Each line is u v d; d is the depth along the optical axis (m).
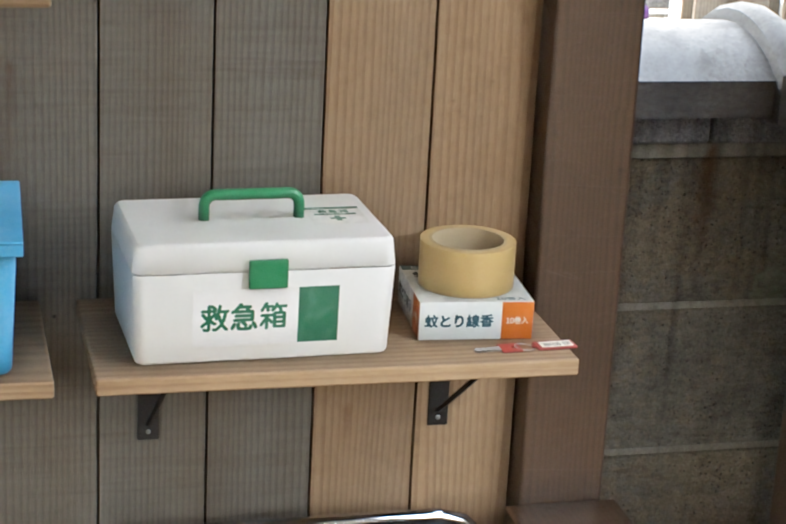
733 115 2.223
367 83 2.026
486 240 2.027
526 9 2.044
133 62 1.956
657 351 2.380
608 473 2.418
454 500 2.216
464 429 2.189
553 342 1.960
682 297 2.364
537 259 2.101
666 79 2.190
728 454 2.454
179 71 1.971
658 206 2.316
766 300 2.398
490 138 2.081
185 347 1.847
